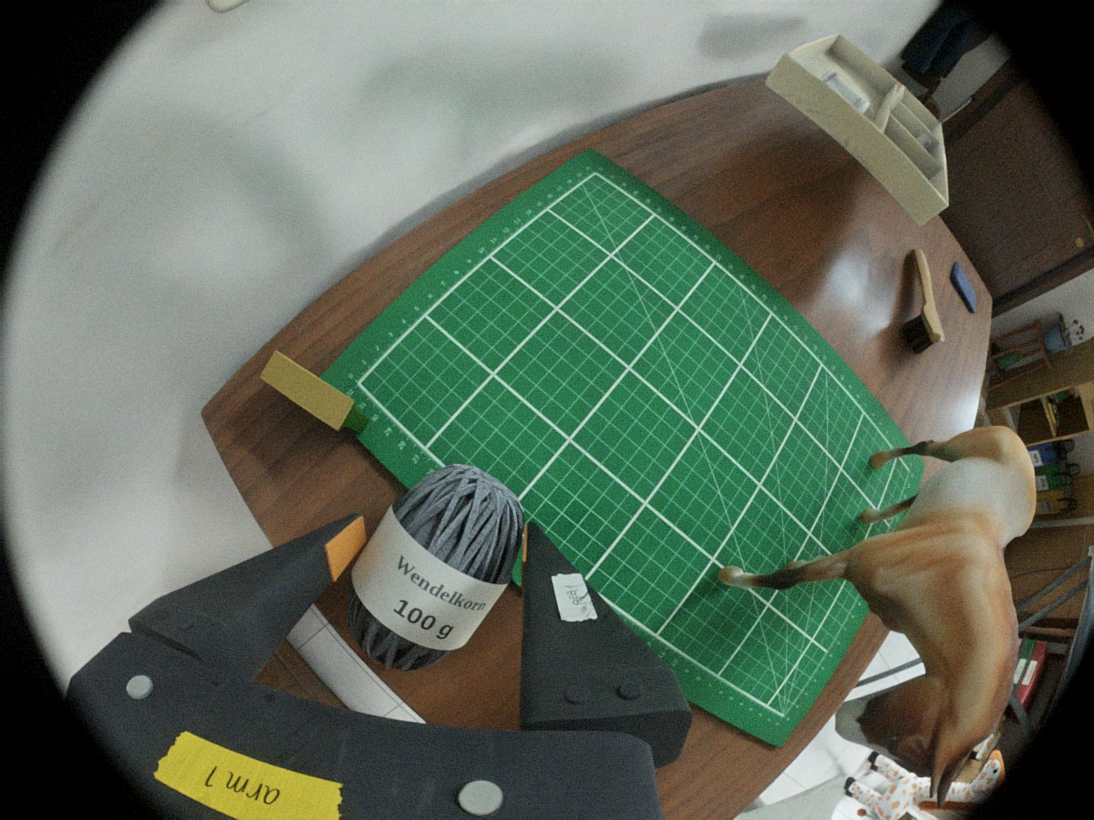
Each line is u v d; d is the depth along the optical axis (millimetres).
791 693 176
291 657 727
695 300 221
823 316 241
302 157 127
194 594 65
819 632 187
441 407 188
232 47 62
